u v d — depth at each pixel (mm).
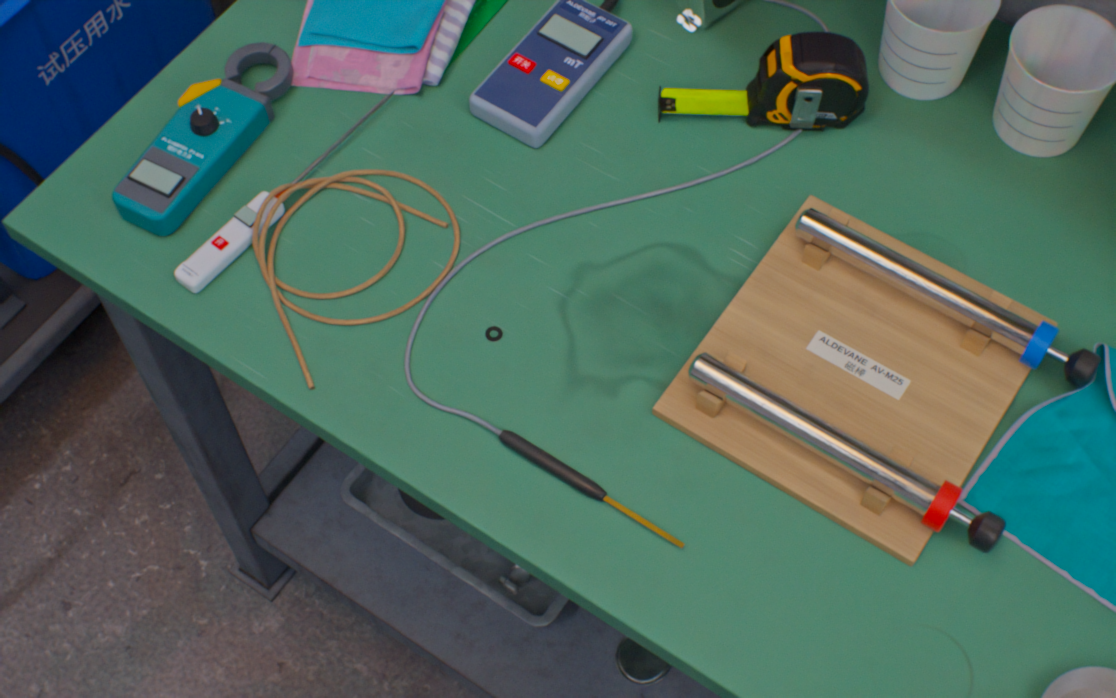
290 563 1741
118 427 2009
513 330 1151
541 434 1104
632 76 1281
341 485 1716
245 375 1133
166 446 1994
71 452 1990
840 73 1183
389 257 1187
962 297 1114
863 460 1046
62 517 1942
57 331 1875
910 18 1281
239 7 1326
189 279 1159
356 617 1868
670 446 1098
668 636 1024
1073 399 1113
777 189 1218
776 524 1066
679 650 1018
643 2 1325
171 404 1461
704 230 1198
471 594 1693
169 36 1859
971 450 1083
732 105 1256
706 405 1089
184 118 1226
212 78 1284
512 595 1688
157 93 1276
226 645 1851
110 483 1966
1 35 1601
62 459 1985
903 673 1009
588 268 1180
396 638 1704
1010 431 1096
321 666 1836
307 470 1775
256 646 1850
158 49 1854
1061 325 1149
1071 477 1080
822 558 1052
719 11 1298
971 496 1073
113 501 1953
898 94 1268
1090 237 1191
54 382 2046
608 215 1206
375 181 1226
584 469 1089
